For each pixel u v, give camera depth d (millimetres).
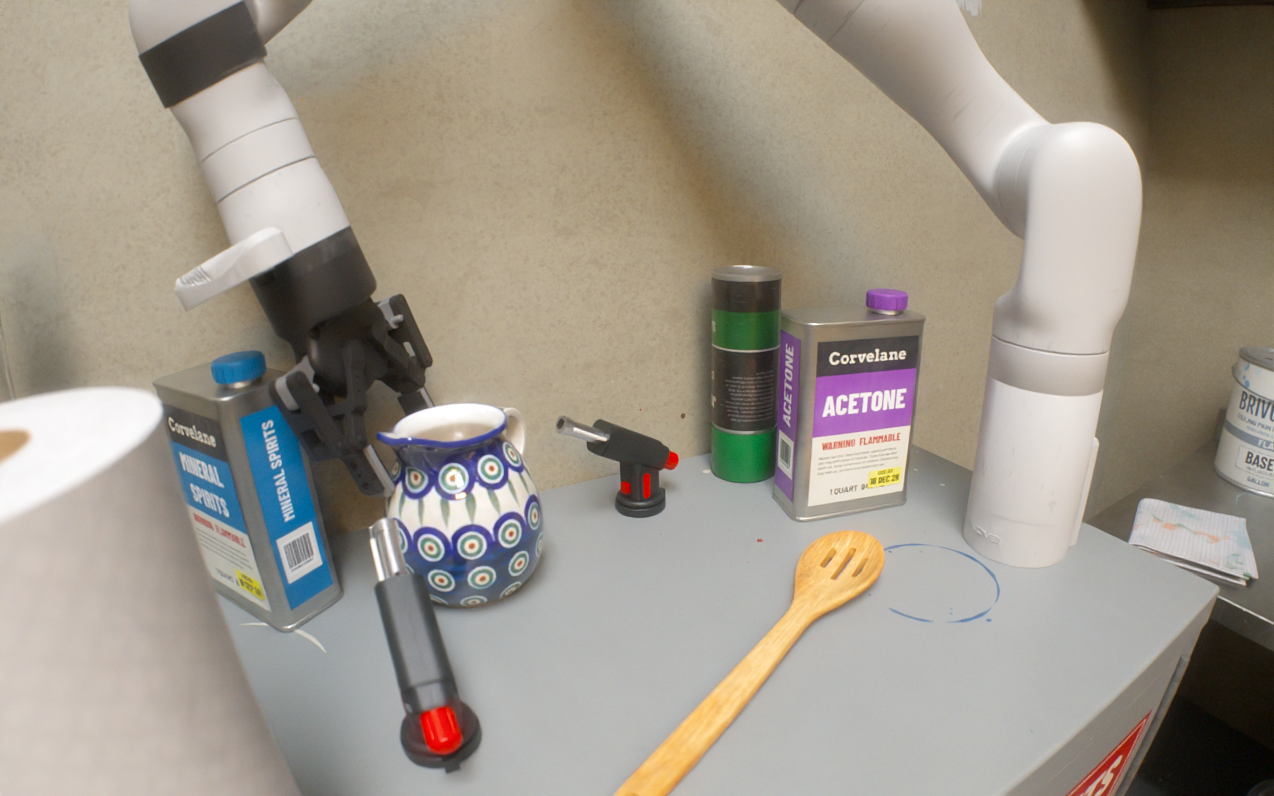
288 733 318
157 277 421
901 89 413
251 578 398
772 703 354
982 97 418
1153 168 1012
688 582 475
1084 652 366
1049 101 835
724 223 641
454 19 473
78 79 349
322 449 372
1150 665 349
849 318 517
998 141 436
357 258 385
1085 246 385
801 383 521
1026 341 425
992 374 464
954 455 927
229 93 309
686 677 378
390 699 353
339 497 537
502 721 341
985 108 423
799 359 518
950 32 381
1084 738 319
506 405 589
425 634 307
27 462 116
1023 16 767
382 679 369
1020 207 411
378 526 350
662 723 342
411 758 306
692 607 445
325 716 334
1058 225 385
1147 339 1092
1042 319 411
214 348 456
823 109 658
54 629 101
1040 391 426
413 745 304
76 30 336
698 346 666
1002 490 463
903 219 752
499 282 555
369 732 326
